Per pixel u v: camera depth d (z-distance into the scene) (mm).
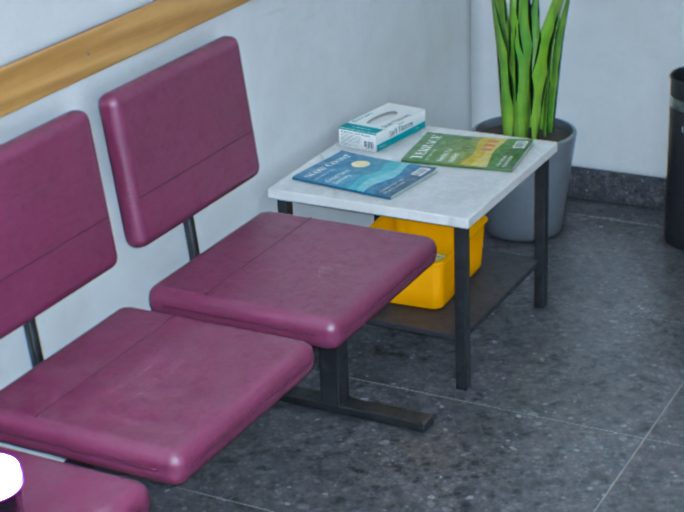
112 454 2785
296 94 4033
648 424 3679
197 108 3474
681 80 4544
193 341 3119
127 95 3262
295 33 3982
